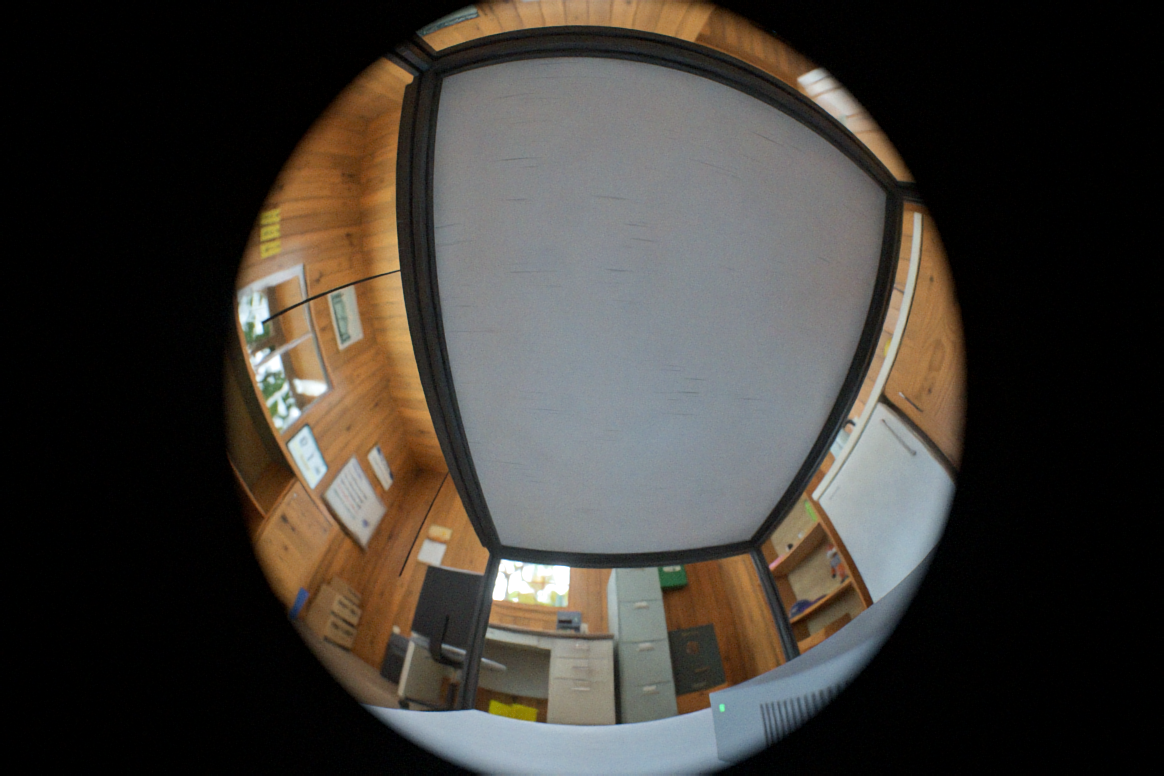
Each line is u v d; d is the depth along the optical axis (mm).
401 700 493
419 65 171
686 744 176
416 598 1710
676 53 211
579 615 1682
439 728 157
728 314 493
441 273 445
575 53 237
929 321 330
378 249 1779
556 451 667
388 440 2499
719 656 1262
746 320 498
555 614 1890
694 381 570
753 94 252
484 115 300
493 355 536
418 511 2576
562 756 166
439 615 887
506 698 1160
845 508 659
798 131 279
